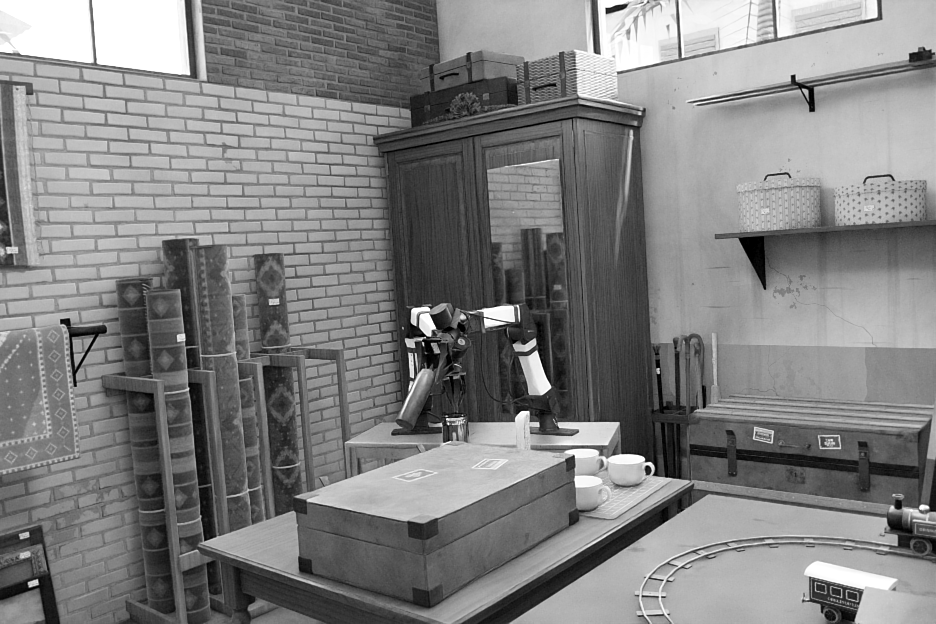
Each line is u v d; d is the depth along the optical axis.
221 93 3.666
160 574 3.239
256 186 3.811
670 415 3.780
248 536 1.959
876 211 3.047
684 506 4.063
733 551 1.714
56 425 2.774
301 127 4.016
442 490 1.686
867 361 3.446
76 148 3.161
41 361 2.738
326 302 4.132
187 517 3.104
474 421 4.112
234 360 3.272
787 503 3.052
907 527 1.605
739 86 3.686
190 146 3.546
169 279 3.329
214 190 3.638
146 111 3.387
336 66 4.193
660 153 3.967
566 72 3.732
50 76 3.082
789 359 3.660
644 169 4.030
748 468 3.139
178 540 3.006
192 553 3.033
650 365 4.072
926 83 3.199
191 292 3.340
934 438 2.110
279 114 3.916
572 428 2.818
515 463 1.863
